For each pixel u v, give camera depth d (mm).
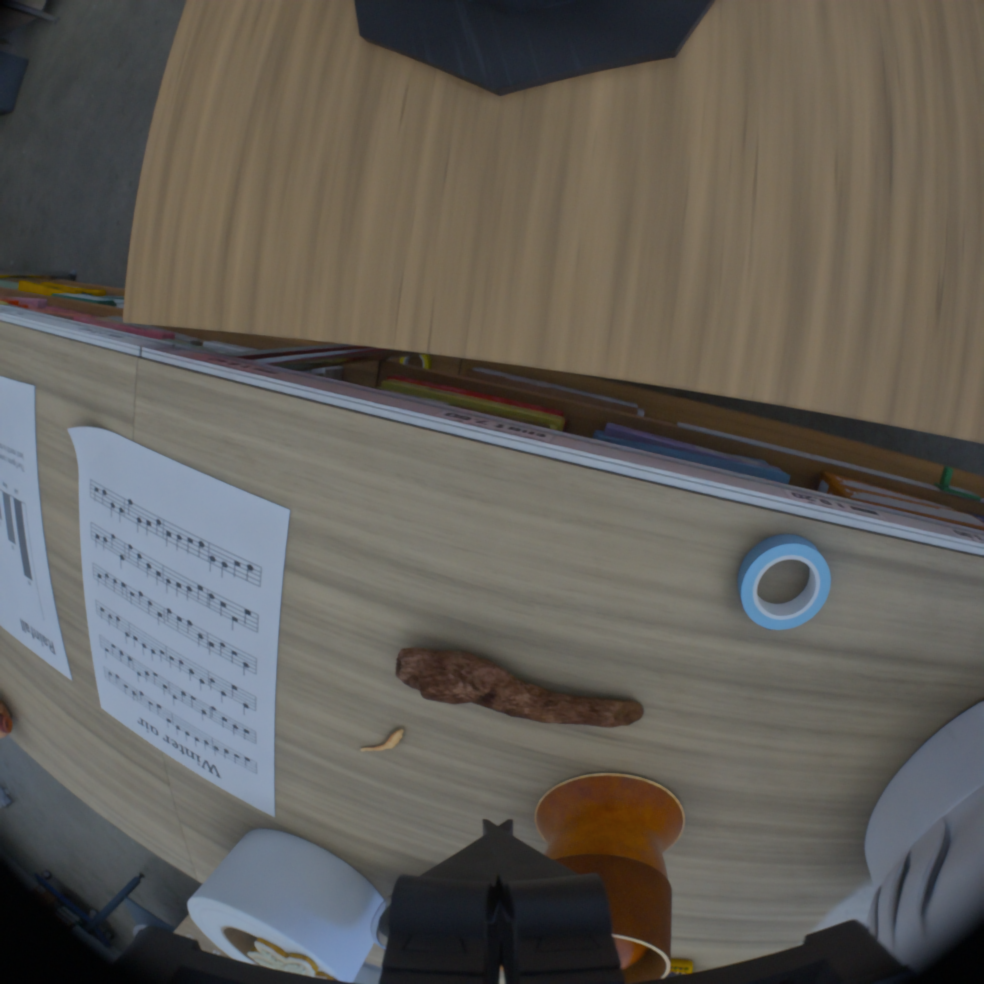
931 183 220
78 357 367
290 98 274
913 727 289
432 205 269
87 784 486
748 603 284
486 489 317
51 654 441
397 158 269
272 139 279
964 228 219
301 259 286
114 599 397
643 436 671
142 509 371
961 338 229
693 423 1071
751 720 309
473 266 270
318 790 385
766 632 299
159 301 309
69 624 423
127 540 381
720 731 314
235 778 404
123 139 1335
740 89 232
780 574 293
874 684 291
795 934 332
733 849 326
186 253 300
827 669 295
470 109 258
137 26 1274
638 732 324
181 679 394
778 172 236
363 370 782
